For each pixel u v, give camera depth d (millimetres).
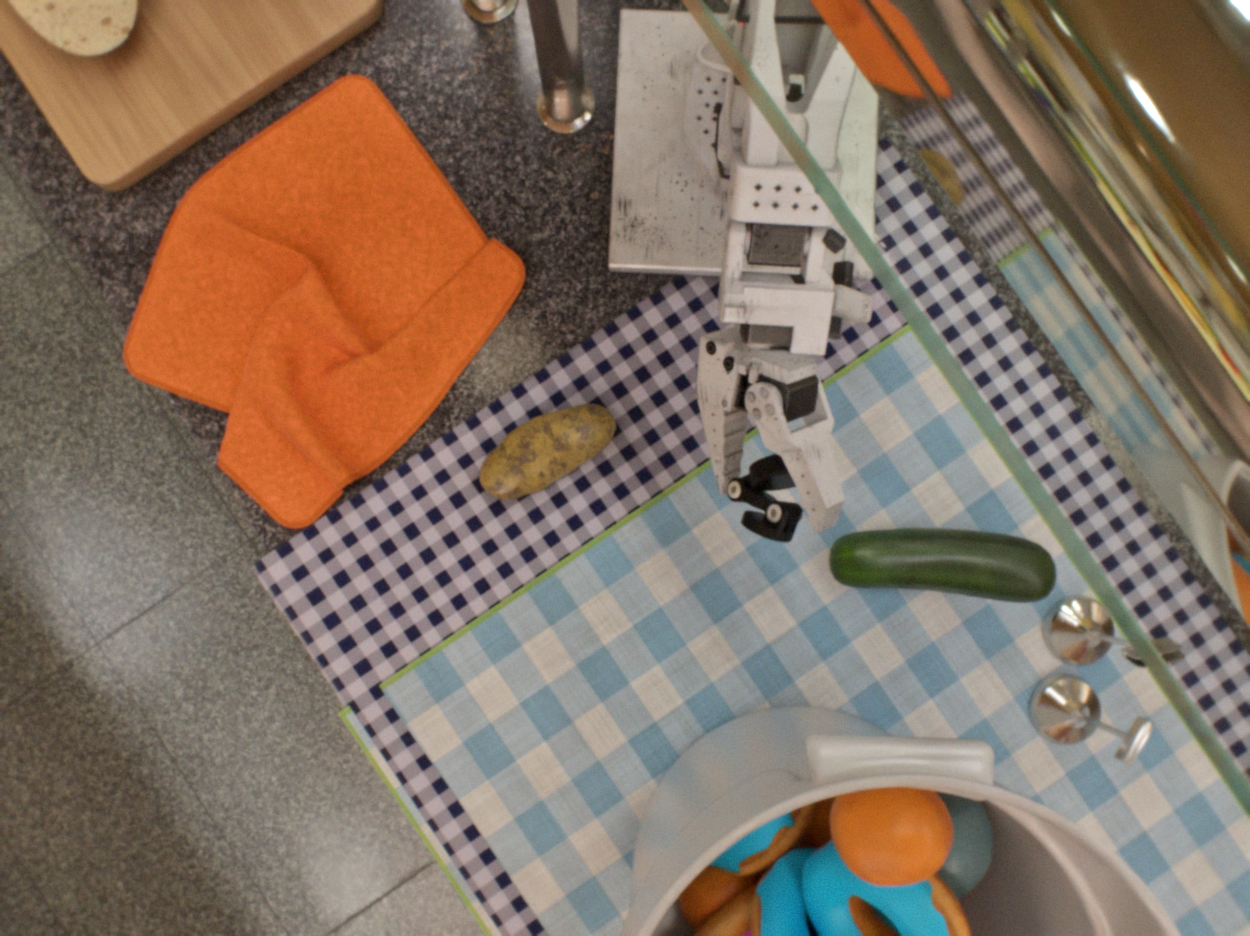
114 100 673
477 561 679
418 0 696
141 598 1546
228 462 679
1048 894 517
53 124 673
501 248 679
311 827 1531
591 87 693
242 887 1528
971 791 409
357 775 1534
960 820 508
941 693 673
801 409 531
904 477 679
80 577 1548
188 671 1541
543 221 689
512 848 670
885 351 683
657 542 678
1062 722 656
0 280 1567
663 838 524
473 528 680
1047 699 662
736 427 573
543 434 649
